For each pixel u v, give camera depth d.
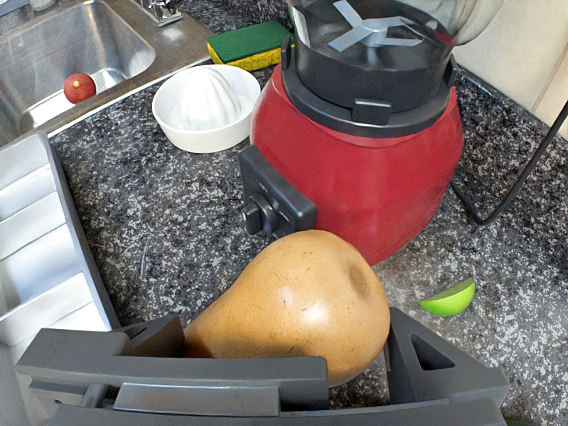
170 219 0.349
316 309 0.107
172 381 0.083
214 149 0.390
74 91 0.662
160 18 0.558
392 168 0.222
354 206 0.234
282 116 0.245
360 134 0.216
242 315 0.120
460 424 0.066
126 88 0.466
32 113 0.723
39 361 0.086
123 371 0.085
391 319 0.132
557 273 0.304
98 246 0.333
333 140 0.220
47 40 0.666
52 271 0.317
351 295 0.112
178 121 0.421
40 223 0.327
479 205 0.350
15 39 0.618
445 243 0.327
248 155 0.274
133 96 0.461
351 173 0.223
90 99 0.460
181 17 0.572
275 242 0.131
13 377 0.251
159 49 0.522
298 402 0.085
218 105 0.379
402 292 0.302
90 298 0.296
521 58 0.265
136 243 0.334
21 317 0.257
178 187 0.371
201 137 0.368
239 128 0.380
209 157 0.393
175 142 0.391
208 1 0.619
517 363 0.261
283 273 0.114
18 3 0.718
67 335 0.096
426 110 0.216
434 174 0.244
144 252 0.329
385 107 0.196
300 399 0.085
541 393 0.244
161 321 0.133
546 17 0.226
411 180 0.233
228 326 0.127
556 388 0.245
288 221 0.260
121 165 0.391
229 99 0.387
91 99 0.459
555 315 0.281
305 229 0.259
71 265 0.320
